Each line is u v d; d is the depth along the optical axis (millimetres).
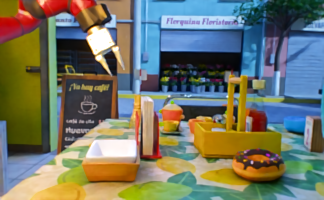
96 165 478
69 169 557
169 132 880
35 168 2756
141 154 645
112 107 2681
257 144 651
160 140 808
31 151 3305
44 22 3084
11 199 422
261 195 459
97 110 2688
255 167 509
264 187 493
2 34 1091
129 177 495
